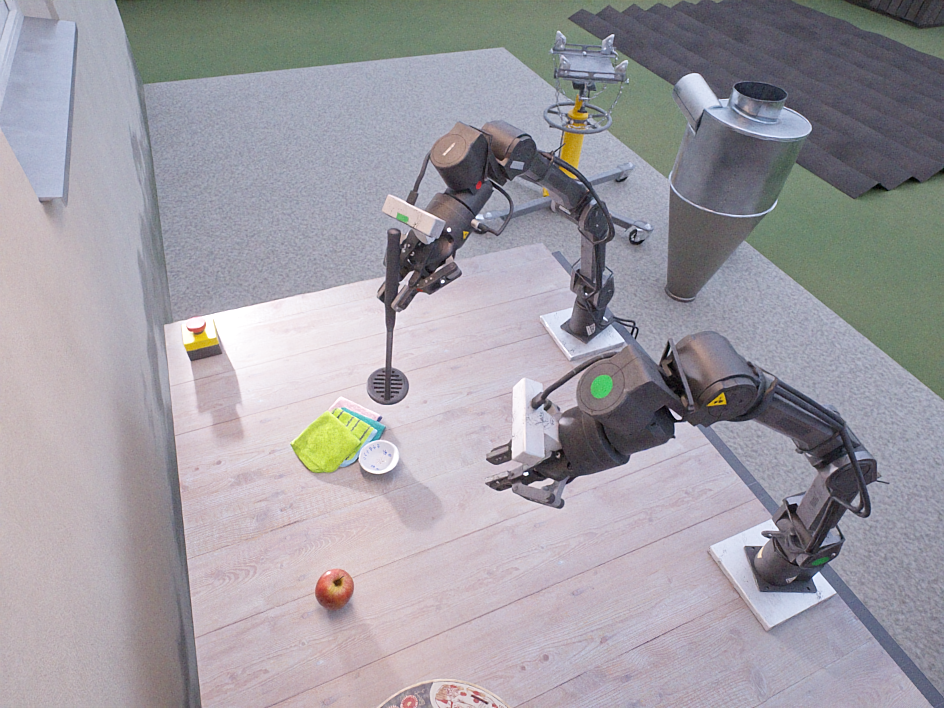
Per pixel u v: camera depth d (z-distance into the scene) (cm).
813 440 65.5
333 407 121.9
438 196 83.4
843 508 81.5
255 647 90.3
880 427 227.4
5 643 64.2
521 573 100.6
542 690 88.2
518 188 338.6
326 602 91.0
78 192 149.3
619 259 295.4
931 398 239.6
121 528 112.0
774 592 98.9
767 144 204.8
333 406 122.1
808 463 213.8
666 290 278.0
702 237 239.0
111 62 278.1
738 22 572.3
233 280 268.9
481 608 96.2
